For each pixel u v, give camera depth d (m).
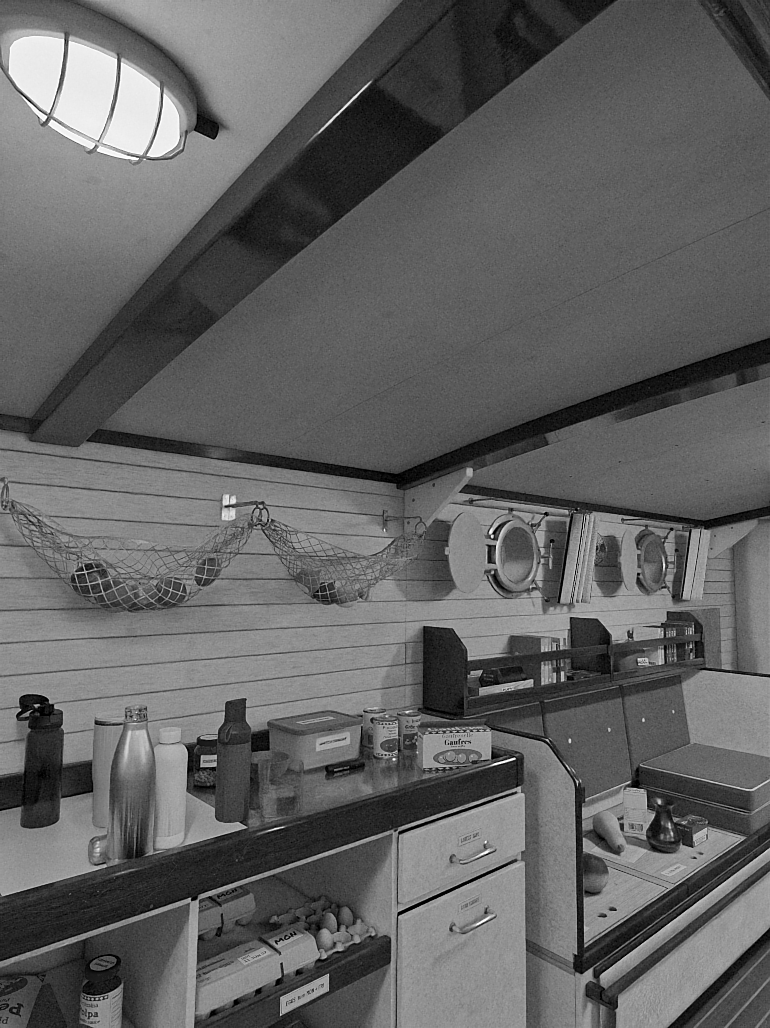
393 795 1.496
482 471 2.442
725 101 0.768
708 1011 2.182
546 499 2.960
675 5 0.642
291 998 1.315
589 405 1.787
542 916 1.915
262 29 0.645
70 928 1.032
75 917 1.038
